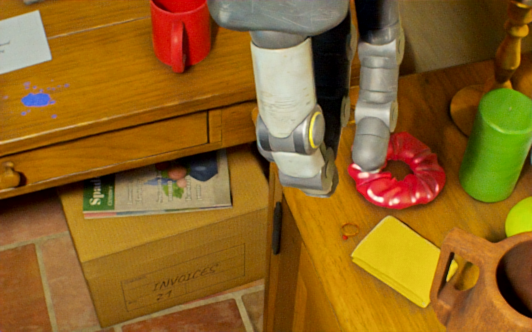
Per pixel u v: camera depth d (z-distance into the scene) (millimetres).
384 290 913
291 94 457
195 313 1817
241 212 1666
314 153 483
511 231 922
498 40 1311
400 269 905
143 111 1154
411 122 1066
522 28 954
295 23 423
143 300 1758
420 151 1011
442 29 1490
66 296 1822
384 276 912
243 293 1856
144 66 1204
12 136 1112
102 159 1238
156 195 1665
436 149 1041
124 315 1772
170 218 1648
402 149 1014
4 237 1907
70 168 1229
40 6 1279
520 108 925
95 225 1628
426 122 1068
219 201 1662
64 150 1197
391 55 520
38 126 1125
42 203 1973
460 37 1432
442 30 1491
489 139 921
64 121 1133
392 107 528
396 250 920
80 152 1211
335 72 532
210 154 1736
